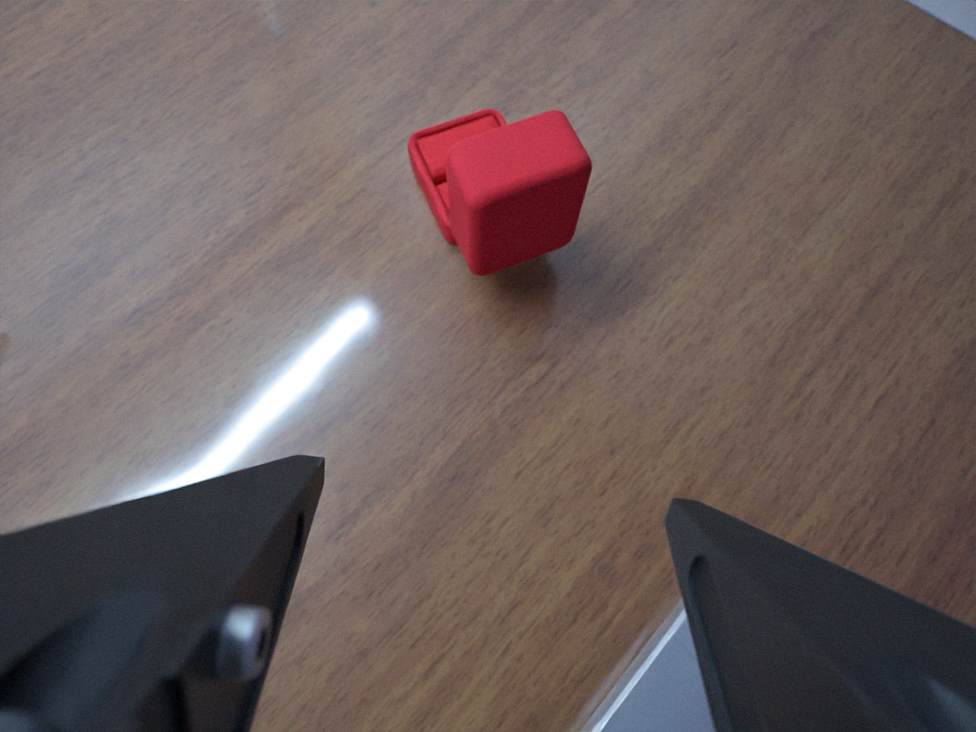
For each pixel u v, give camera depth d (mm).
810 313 293
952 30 356
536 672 239
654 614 246
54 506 258
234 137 324
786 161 323
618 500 262
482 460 267
